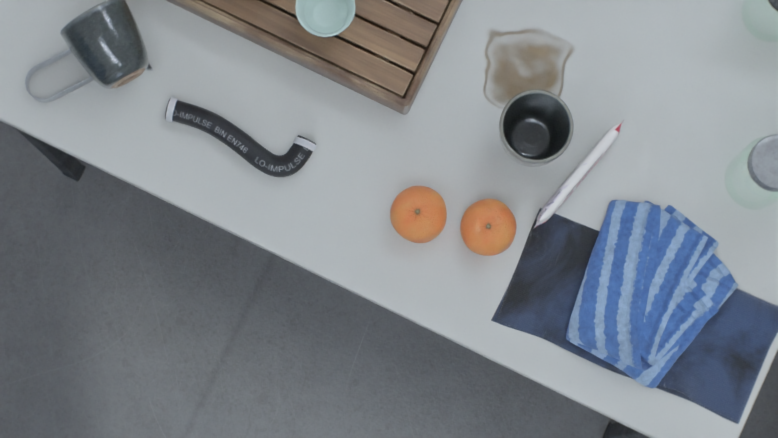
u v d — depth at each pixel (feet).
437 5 6.240
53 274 8.694
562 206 6.298
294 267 8.705
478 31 6.383
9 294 8.679
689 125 6.340
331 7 6.217
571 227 6.282
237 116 6.336
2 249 8.709
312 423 8.602
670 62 6.371
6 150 8.776
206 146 6.320
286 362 8.641
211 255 8.711
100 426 8.595
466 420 8.608
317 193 6.299
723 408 6.196
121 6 6.130
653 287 6.172
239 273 8.699
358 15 6.252
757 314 6.206
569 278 6.256
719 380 6.209
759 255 6.278
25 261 8.702
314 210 6.291
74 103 6.339
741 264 6.273
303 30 6.225
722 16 6.395
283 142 6.324
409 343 8.657
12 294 8.680
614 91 6.355
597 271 6.188
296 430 8.597
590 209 6.297
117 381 8.625
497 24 6.386
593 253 6.228
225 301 8.680
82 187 8.753
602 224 6.257
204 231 8.727
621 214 6.242
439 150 6.323
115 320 8.665
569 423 8.608
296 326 8.666
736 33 6.387
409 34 6.225
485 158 6.320
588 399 6.205
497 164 6.317
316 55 6.224
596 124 6.339
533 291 6.248
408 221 6.139
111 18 6.085
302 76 6.357
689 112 6.346
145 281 8.692
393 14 6.235
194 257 8.709
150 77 6.353
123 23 6.109
